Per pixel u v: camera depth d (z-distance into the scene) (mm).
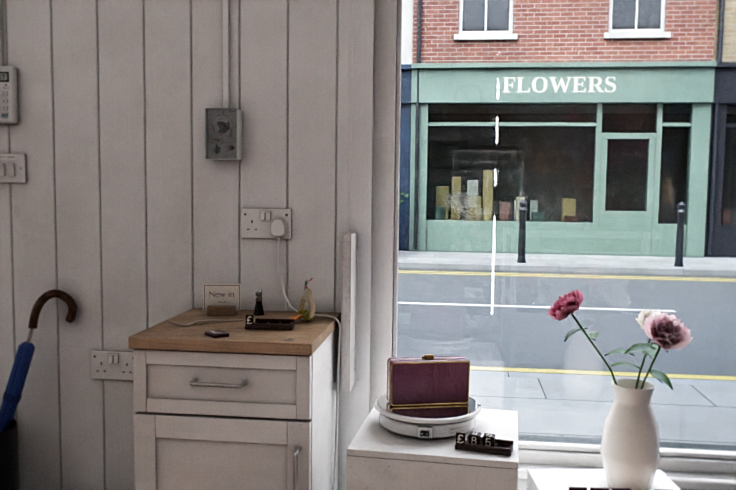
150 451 1765
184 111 2121
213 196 2131
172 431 1754
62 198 2185
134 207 2161
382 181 2105
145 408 1758
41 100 2169
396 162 2113
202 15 2094
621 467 1715
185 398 1752
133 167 2152
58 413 2240
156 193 2150
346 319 2003
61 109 2164
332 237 2099
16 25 2160
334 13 2050
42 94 2167
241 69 2093
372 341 2145
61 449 2250
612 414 1746
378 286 2130
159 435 1759
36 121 2176
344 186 2084
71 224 2188
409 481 1561
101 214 2176
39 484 2266
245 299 2143
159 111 2130
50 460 2255
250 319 1847
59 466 2253
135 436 1766
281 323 1873
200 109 2115
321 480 1871
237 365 1723
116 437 2224
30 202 2198
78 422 2235
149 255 2167
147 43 2119
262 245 2125
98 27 2133
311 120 2081
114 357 2189
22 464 2267
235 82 2098
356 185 2080
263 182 2110
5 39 2169
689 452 2085
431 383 1717
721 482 1999
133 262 2175
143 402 1757
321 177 2090
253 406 1726
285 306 2131
